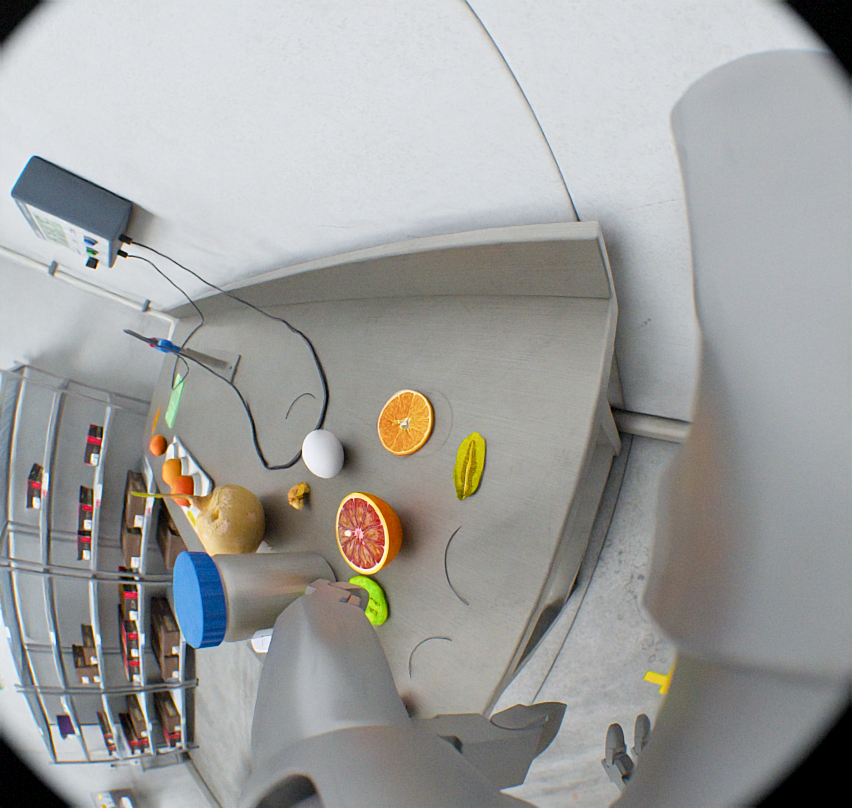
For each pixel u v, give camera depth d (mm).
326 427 398
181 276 786
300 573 299
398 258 287
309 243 448
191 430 711
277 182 310
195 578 218
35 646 1220
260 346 569
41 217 292
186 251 580
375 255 297
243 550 352
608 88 124
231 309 711
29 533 1419
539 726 85
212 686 1964
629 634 729
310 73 164
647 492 839
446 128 199
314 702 62
